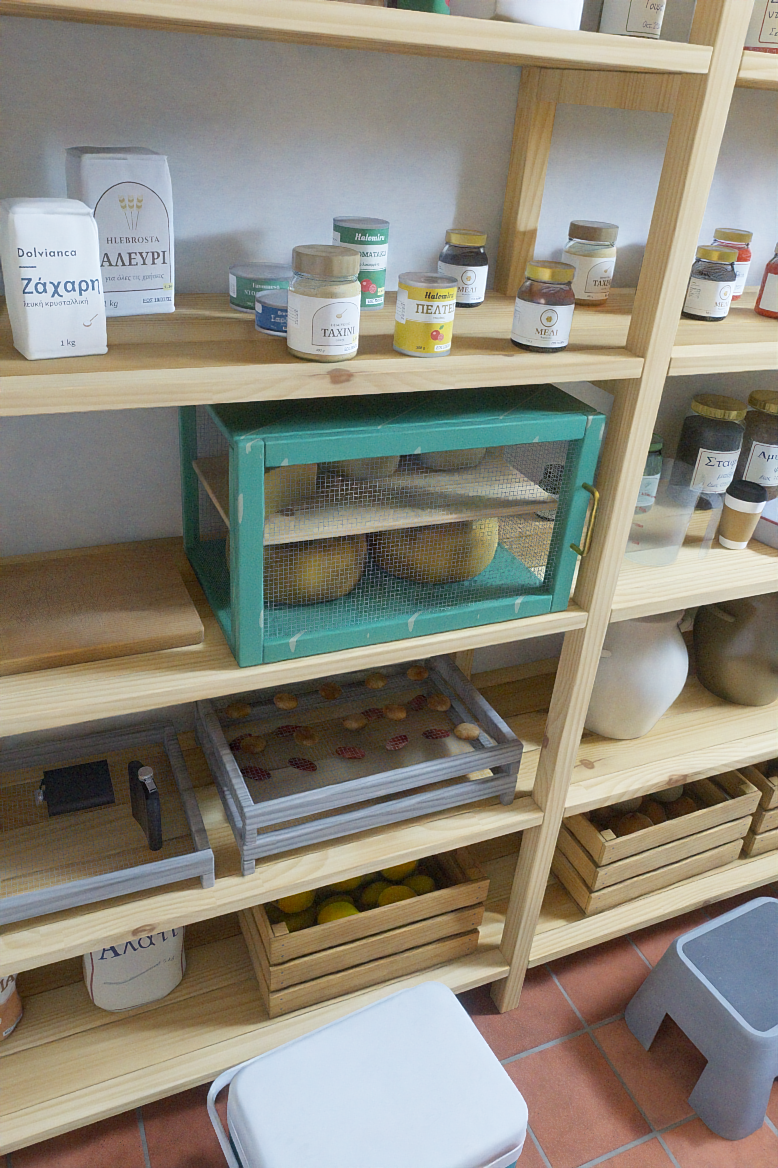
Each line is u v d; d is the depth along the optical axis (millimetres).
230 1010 1525
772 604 1647
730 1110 1518
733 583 1374
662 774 1558
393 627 1144
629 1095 1591
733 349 1155
